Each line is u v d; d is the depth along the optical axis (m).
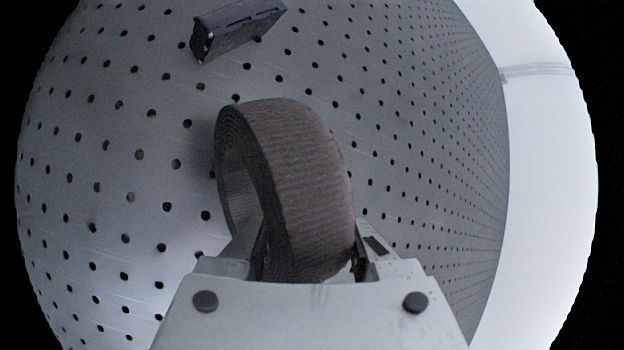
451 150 0.298
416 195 0.250
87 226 0.100
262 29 0.141
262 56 0.158
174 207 0.133
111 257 0.109
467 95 0.349
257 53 0.156
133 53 0.110
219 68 0.143
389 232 0.228
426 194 0.261
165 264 0.129
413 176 0.246
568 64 0.219
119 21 0.097
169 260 0.130
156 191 0.127
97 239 0.104
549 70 0.360
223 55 0.144
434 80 0.280
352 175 0.201
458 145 0.313
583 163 0.267
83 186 0.099
